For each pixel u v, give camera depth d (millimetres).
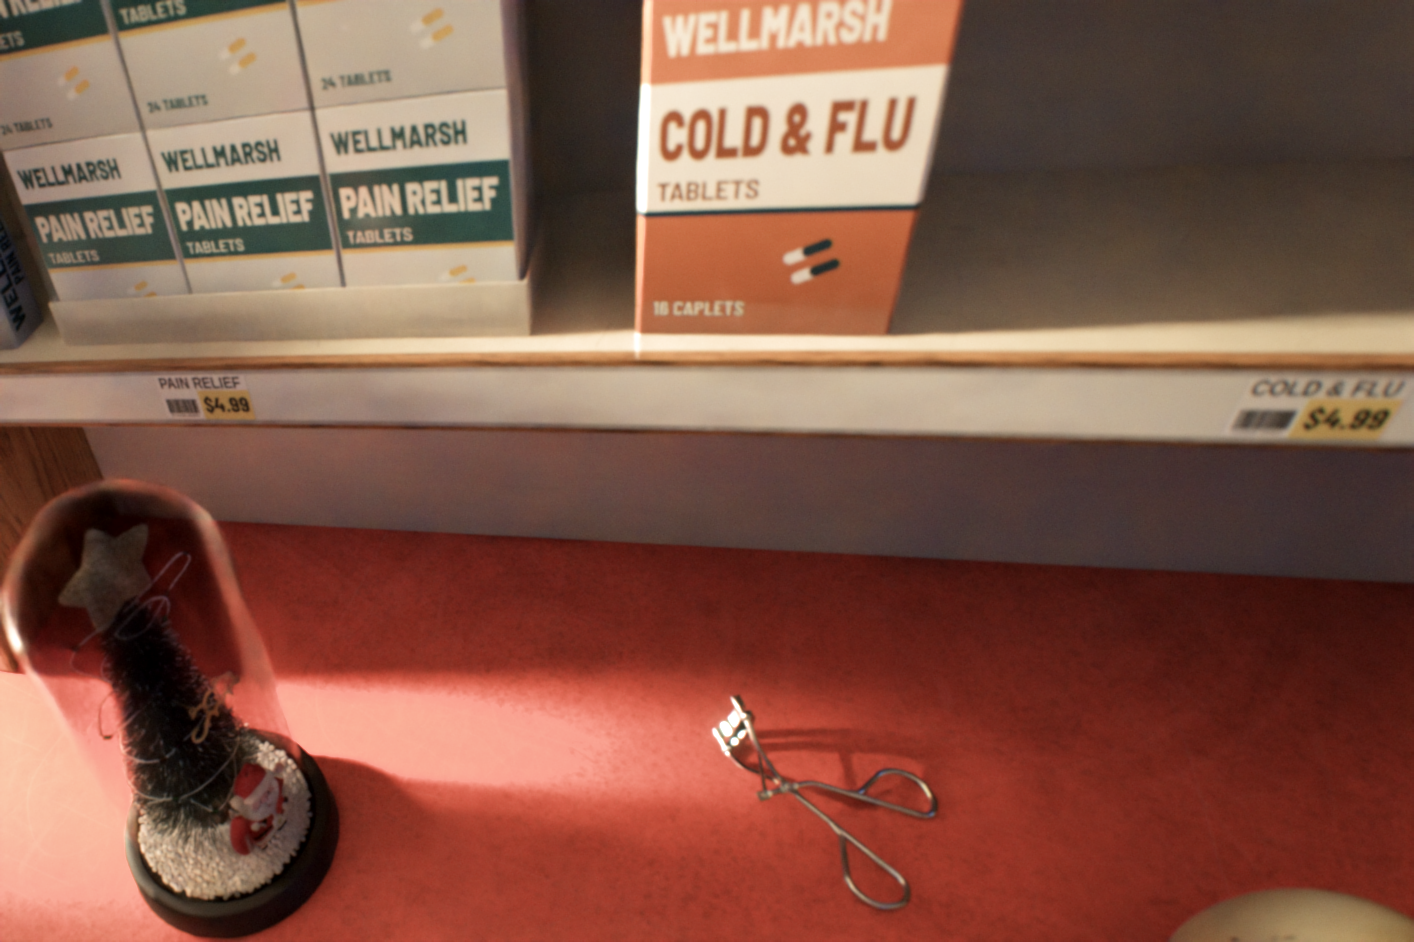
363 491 585
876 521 482
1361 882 314
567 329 318
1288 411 235
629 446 500
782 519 501
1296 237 275
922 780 390
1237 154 319
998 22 318
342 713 491
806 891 364
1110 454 414
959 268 300
